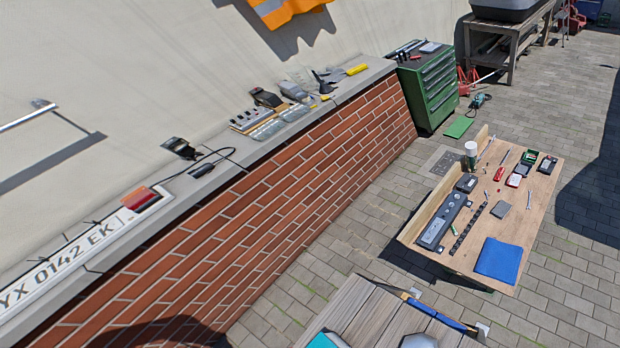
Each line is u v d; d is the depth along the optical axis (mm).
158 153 946
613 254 1537
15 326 554
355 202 1821
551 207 1780
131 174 891
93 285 708
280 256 1405
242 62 1094
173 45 863
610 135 2315
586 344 1219
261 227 1224
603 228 1661
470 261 735
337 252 1561
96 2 656
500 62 2731
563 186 1908
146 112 868
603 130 2365
